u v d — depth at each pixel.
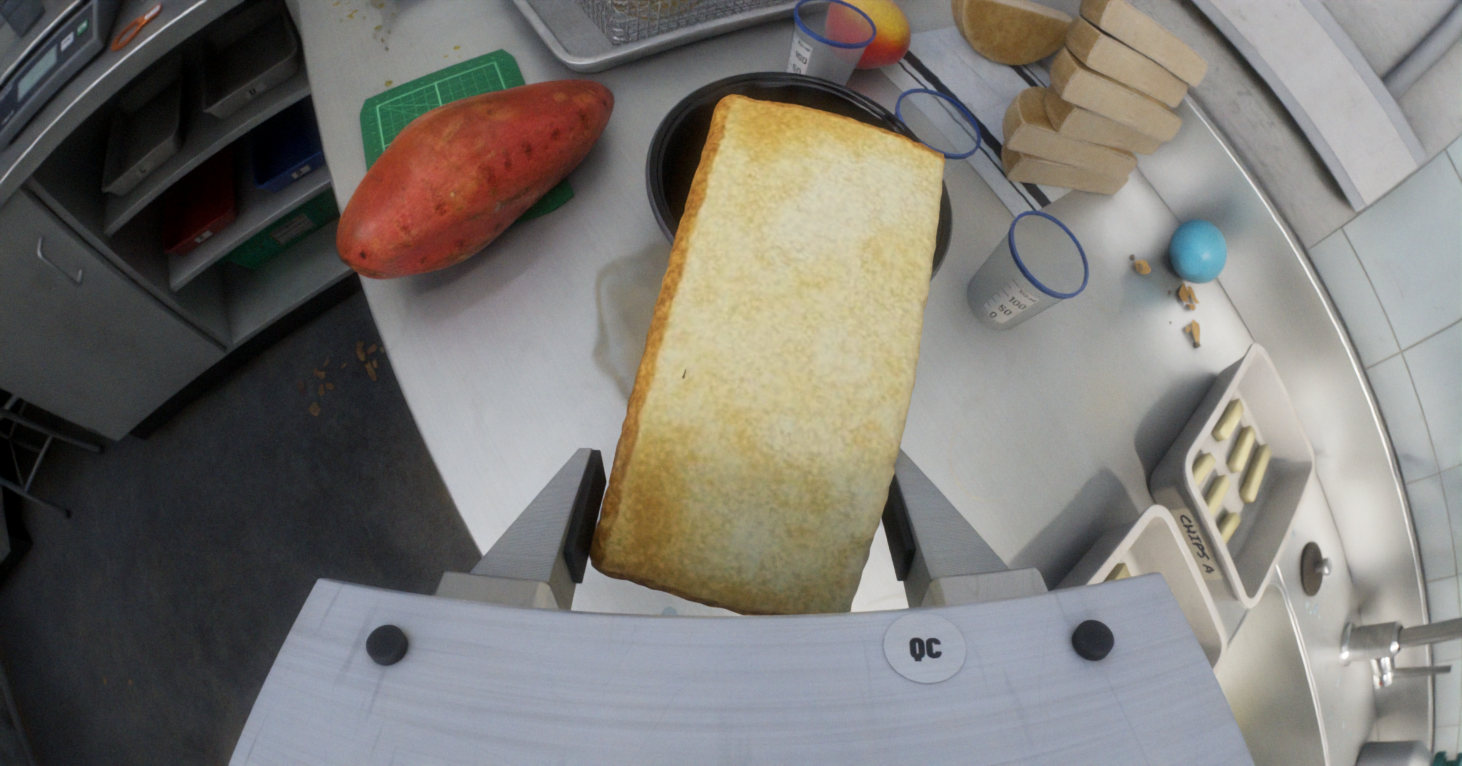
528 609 0.071
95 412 0.729
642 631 0.068
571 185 0.358
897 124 0.318
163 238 0.741
